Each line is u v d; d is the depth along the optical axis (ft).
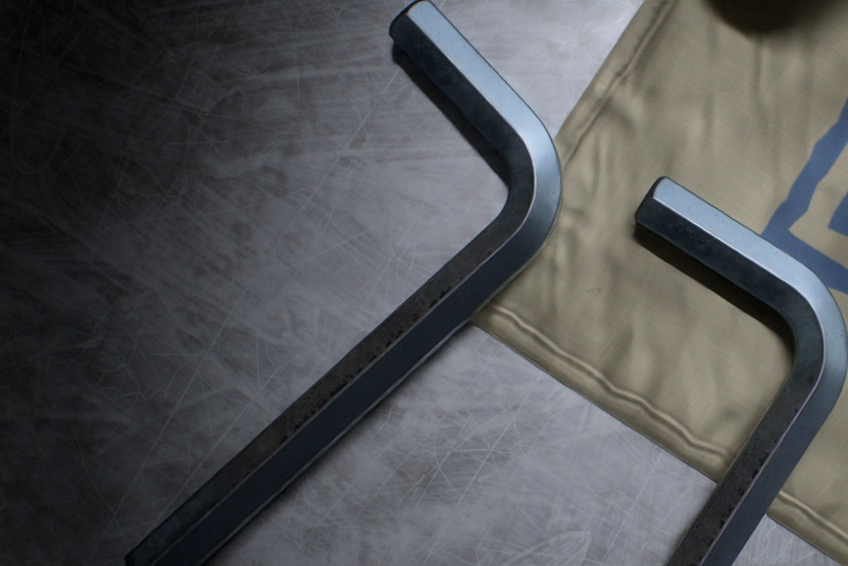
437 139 1.684
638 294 1.676
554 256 1.677
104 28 1.688
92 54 1.687
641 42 1.685
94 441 1.672
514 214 1.629
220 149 1.683
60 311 1.677
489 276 1.628
